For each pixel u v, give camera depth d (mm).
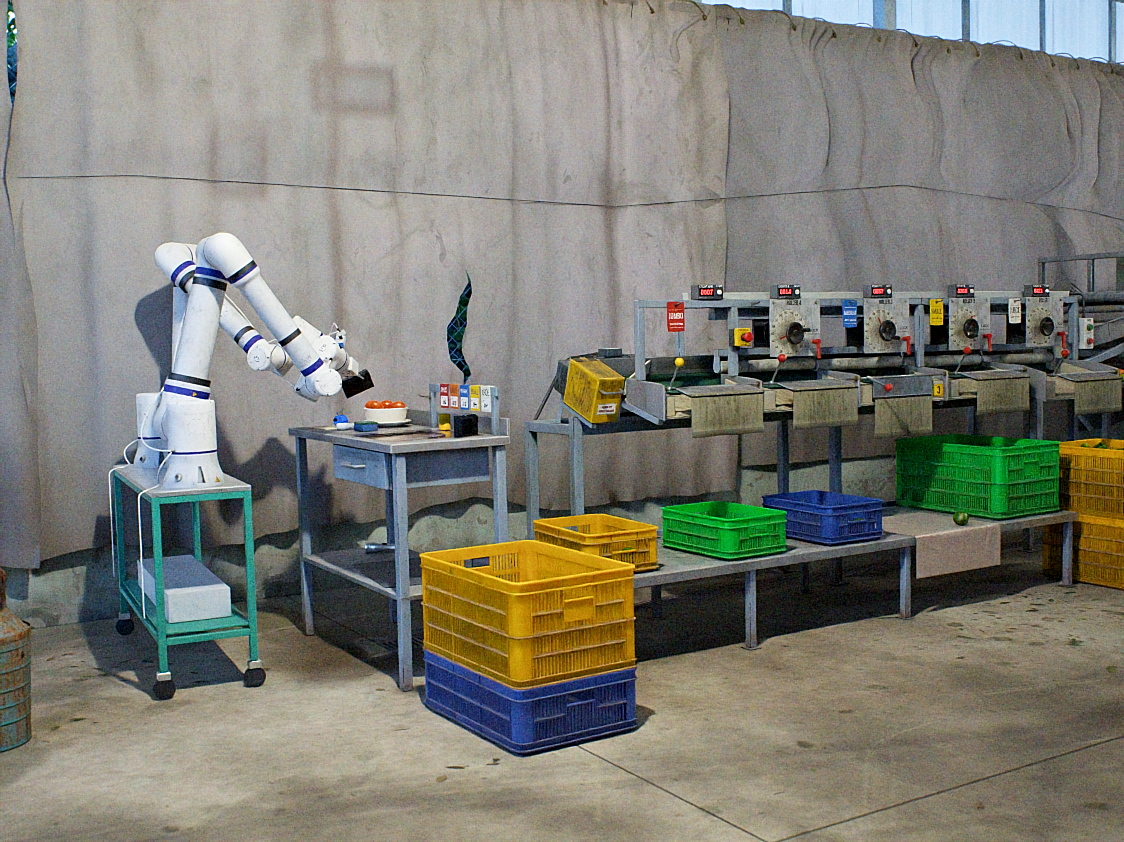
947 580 5714
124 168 5198
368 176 5751
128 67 5134
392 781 3314
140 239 5190
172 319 5263
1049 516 5386
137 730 3791
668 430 6707
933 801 3081
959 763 3342
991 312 5922
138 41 5157
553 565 4037
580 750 3526
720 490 6828
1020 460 5345
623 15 6502
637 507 6705
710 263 6781
